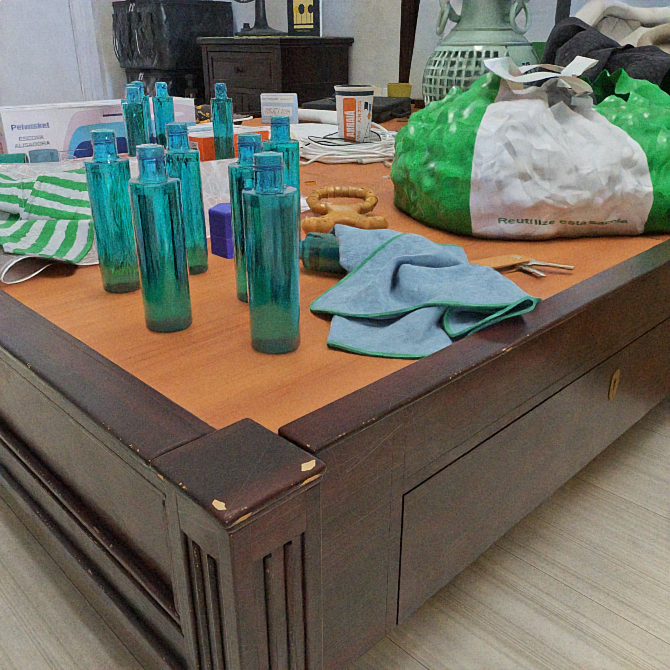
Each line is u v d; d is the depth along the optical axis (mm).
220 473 360
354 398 436
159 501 466
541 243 831
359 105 1409
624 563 762
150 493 474
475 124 820
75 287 689
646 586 730
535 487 642
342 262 670
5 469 720
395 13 2675
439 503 516
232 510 332
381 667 637
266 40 2627
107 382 457
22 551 784
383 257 663
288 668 421
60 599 717
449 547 550
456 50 1307
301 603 410
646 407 816
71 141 1410
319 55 2755
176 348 551
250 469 364
